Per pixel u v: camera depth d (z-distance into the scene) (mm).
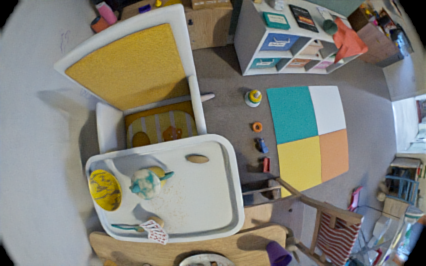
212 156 412
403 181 692
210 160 411
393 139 1158
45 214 254
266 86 1173
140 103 553
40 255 124
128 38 242
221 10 699
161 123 586
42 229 205
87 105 659
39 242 157
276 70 1108
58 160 410
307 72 1109
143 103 561
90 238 413
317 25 559
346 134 1157
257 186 1152
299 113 1162
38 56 250
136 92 468
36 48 221
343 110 1168
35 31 172
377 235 944
